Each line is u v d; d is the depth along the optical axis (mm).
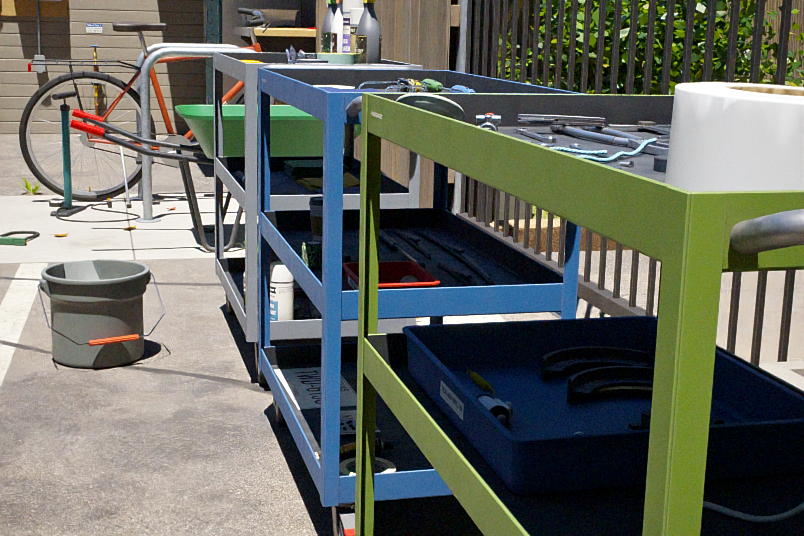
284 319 3184
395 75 2843
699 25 6635
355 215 2892
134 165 7643
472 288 2087
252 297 3118
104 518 2330
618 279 3536
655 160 1256
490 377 1682
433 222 2946
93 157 8004
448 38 4858
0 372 3244
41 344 3524
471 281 2313
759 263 770
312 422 2524
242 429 2846
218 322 3823
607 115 1739
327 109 1952
